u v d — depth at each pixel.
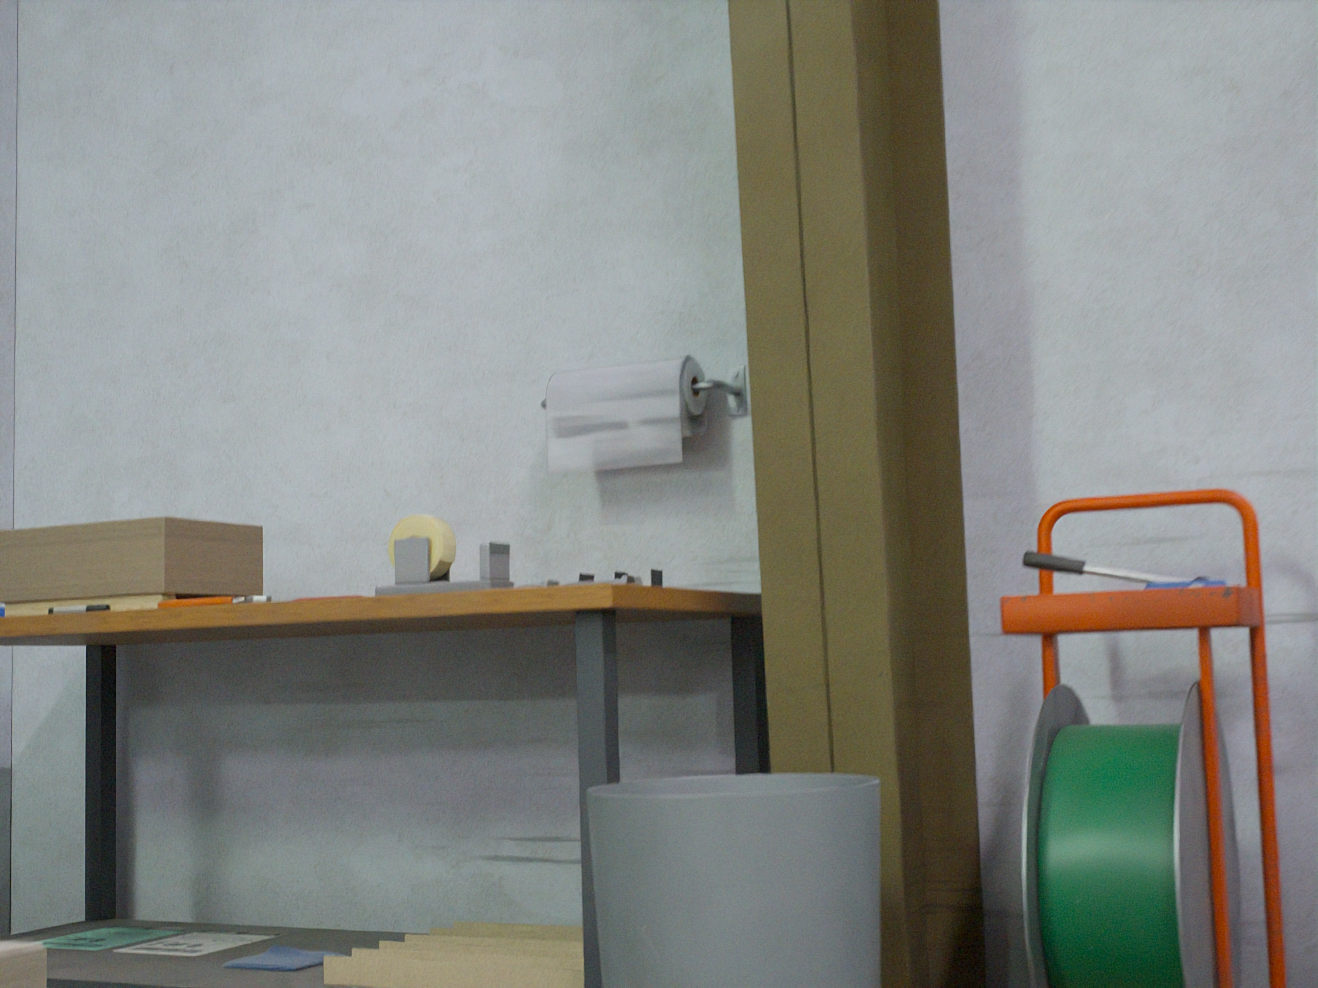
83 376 4.241
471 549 3.705
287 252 3.990
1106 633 3.097
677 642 3.471
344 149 3.940
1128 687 3.072
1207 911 2.505
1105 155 3.166
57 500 4.247
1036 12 3.245
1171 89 3.122
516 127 3.739
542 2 3.734
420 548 2.978
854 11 3.176
